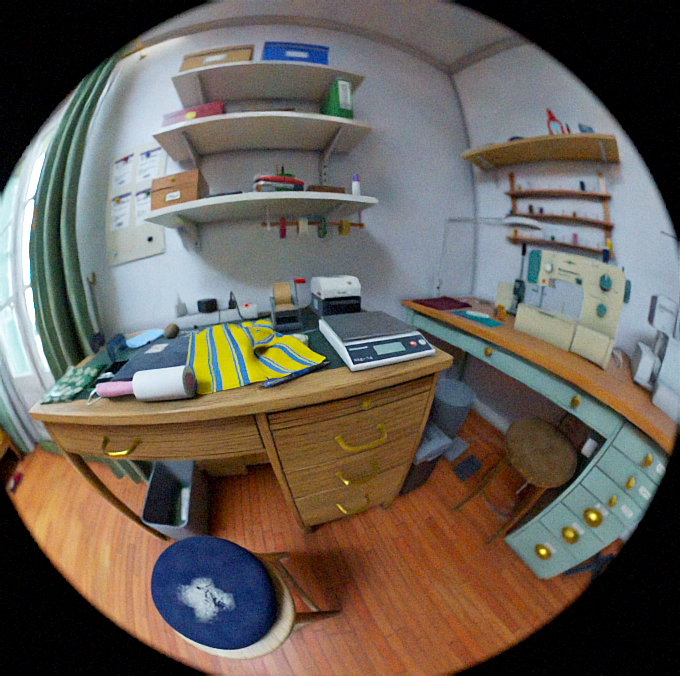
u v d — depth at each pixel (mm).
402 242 885
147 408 241
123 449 249
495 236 883
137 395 232
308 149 603
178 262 627
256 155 570
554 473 275
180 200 393
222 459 811
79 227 367
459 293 1111
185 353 384
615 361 247
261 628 85
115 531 311
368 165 706
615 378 188
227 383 321
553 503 251
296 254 768
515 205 684
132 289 584
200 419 265
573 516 156
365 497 542
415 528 572
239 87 343
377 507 694
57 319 287
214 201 423
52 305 262
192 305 701
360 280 889
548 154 338
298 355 410
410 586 338
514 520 343
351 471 458
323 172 663
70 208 225
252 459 856
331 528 613
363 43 338
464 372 1294
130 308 603
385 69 467
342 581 395
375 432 424
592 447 212
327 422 368
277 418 331
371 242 842
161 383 245
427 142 717
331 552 512
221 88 318
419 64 450
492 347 546
